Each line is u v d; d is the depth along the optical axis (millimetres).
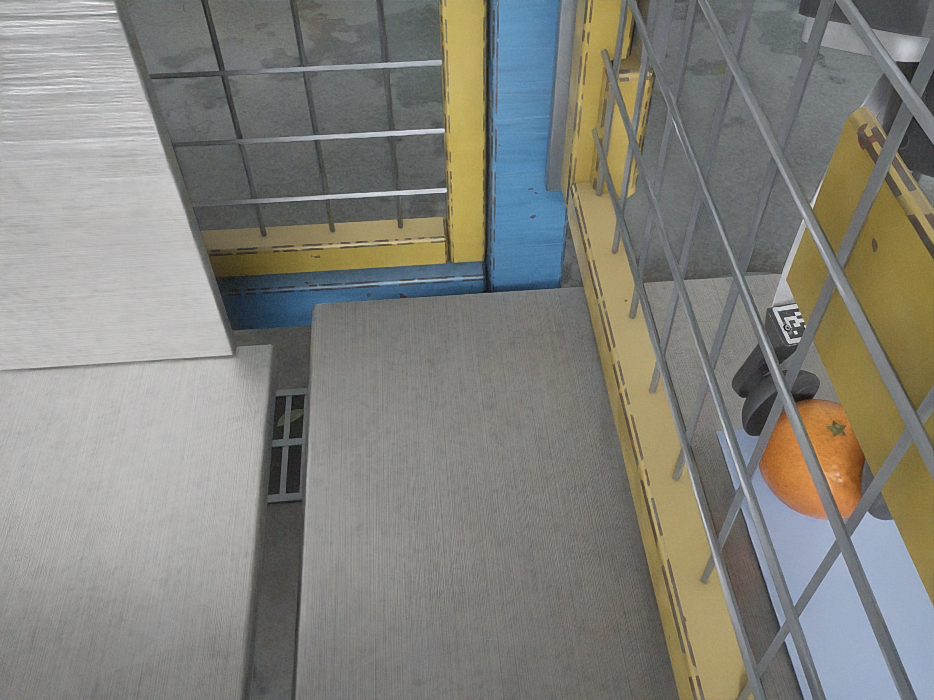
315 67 491
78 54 329
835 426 372
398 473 416
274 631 1123
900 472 198
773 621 367
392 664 357
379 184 1698
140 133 357
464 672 355
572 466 417
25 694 352
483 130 519
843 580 377
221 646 363
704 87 1894
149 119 352
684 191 1673
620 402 393
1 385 453
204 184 1703
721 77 1917
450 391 447
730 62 259
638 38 421
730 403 440
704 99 1866
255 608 379
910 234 188
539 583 379
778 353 403
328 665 357
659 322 476
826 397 442
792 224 1609
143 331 443
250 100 1883
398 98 1883
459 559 387
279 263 585
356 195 560
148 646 364
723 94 276
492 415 437
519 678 353
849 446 369
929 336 183
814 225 212
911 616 367
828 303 218
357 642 363
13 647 364
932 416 184
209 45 2024
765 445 263
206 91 1906
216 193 1685
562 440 427
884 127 344
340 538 394
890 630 363
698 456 420
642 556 387
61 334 441
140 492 411
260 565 395
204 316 439
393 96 1888
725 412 287
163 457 423
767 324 395
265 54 1998
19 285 414
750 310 256
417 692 350
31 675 357
